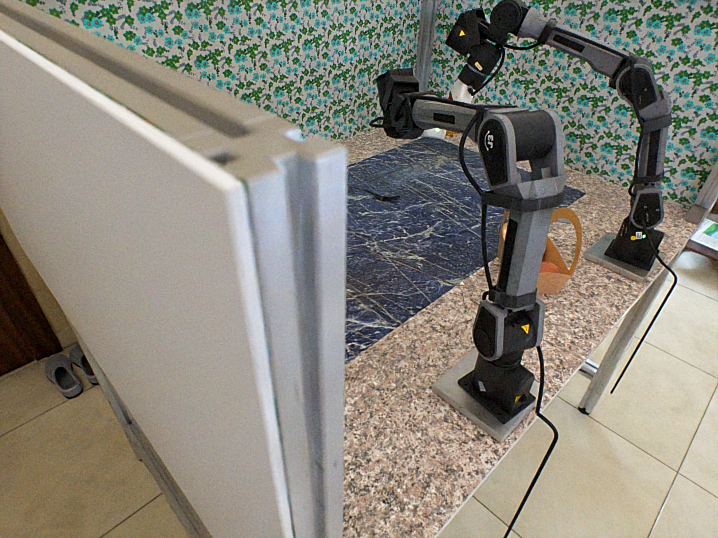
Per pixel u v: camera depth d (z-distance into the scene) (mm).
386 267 1033
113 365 588
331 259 170
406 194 1314
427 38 1641
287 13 1260
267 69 1295
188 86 195
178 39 1094
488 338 652
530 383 691
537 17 881
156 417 475
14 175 506
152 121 161
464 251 1093
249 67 1254
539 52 1417
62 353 1968
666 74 1208
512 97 1540
